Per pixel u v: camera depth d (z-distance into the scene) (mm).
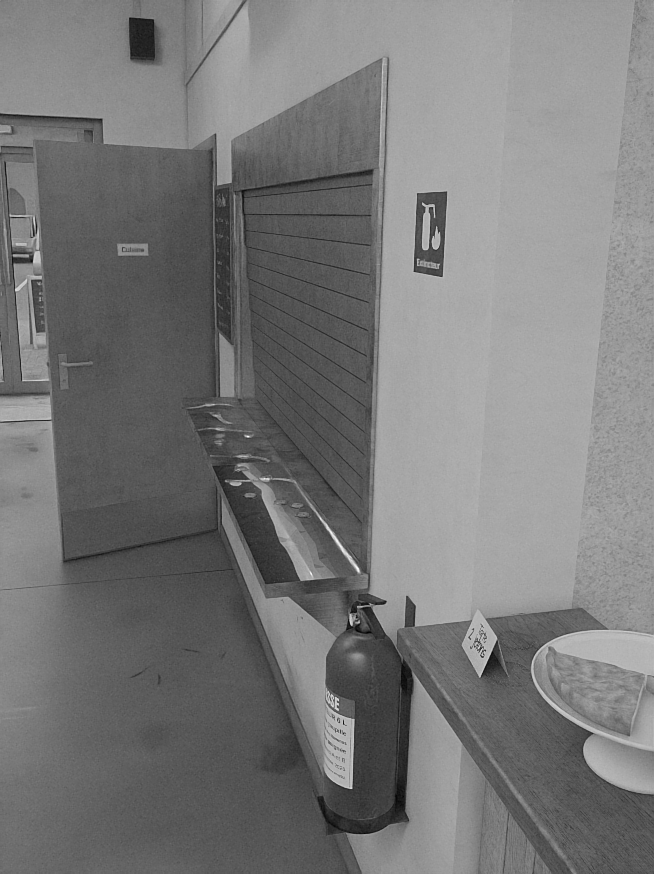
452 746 1566
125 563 4347
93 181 3989
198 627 3688
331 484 2635
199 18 4606
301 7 2400
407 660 1370
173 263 4302
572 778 1042
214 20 4063
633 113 1297
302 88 2435
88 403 4223
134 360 4305
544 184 1288
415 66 1580
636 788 1016
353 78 1911
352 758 1723
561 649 1140
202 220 4335
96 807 2559
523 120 1254
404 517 1763
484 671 1285
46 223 3915
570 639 1161
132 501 4479
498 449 1387
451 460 1505
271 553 2122
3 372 8245
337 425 2498
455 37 1401
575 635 1168
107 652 3463
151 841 2425
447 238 1474
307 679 2757
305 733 2814
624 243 1350
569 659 1072
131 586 4080
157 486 4540
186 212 4278
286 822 2512
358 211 2047
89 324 4135
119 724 2977
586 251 1336
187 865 2339
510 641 1378
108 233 4084
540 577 1474
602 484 1458
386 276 1799
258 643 3560
